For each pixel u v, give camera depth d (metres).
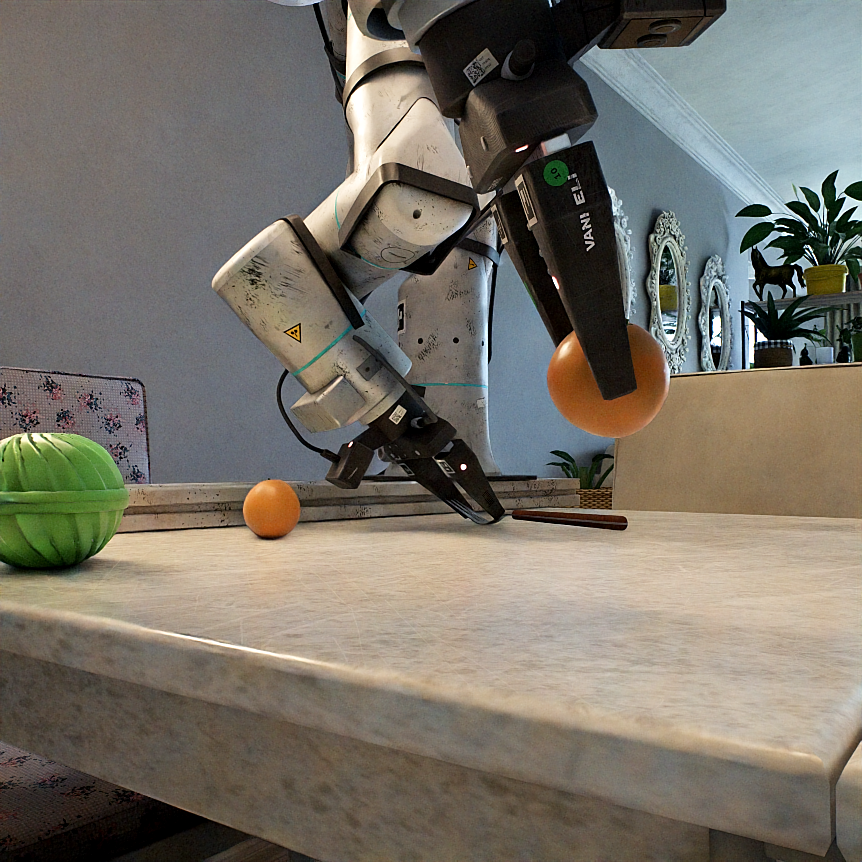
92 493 0.519
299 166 2.268
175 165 1.940
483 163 0.344
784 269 5.345
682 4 0.330
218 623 0.351
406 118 0.750
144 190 1.871
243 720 0.405
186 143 1.967
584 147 0.300
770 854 0.220
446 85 0.338
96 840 0.886
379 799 0.355
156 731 0.443
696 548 0.649
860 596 0.421
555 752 0.233
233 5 2.092
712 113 4.593
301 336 0.792
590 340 0.331
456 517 1.000
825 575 0.497
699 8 0.331
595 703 0.236
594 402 0.350
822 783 0.193
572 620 0.358
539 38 0.328
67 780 0.963
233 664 0.309
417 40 0.345
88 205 1.760
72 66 1.737
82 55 1.756
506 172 0.358
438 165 0.747
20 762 1.018
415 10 0.331
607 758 0.224
